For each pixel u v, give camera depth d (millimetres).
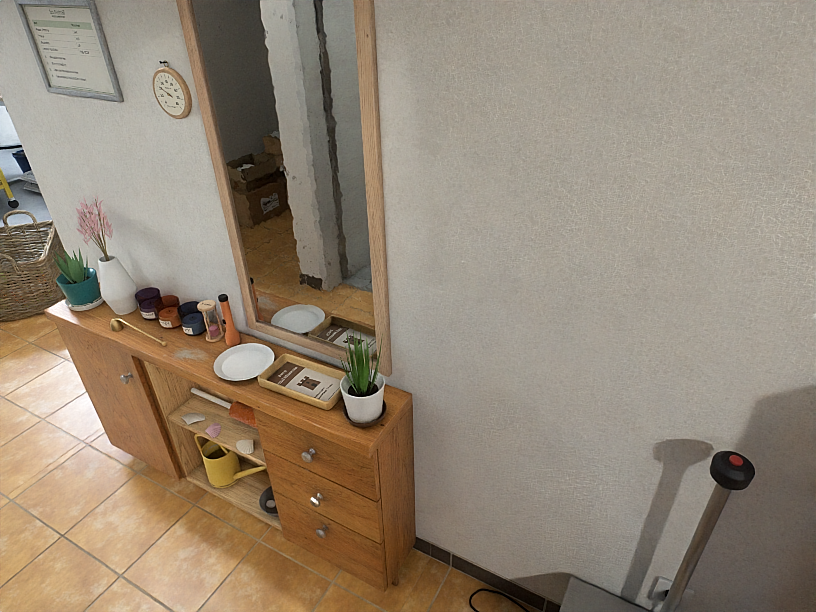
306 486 1574
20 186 4916
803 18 720
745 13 746
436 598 1714
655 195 920
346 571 1723
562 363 1185
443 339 1321
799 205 826
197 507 2014
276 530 1928
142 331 1668
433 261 1218
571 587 1469
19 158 4806
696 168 870
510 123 980
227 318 1596
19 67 1609
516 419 1334
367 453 1310
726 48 775
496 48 928
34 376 2665
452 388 1390
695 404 1077
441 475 1592
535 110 947
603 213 978
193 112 1352
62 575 1800
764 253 883
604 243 1005
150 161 1529
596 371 1152
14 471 2171
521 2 874
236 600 1720
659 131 869
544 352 1193
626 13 813
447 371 1368
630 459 1224
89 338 1797
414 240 1215
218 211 1493
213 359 1587
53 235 3208
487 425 1394
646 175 911
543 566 1570
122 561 1839
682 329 1014
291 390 1424
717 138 835
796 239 851
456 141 1048
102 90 1473
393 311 1356
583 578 1509
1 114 5702
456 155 1062
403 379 1464
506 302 1177
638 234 966
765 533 1147
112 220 1773
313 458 1476
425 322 1322
